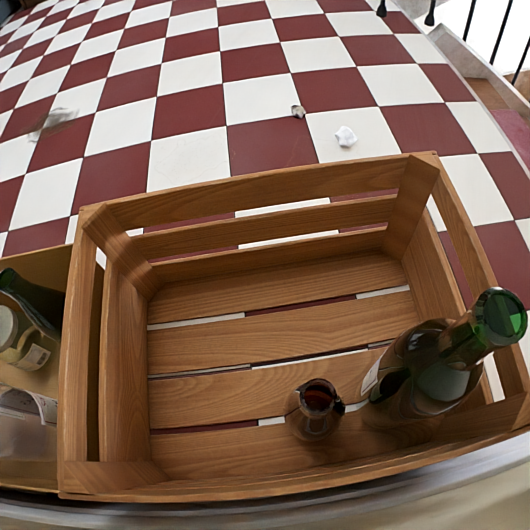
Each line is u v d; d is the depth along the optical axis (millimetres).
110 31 991
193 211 386
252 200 384
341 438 399
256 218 413
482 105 667
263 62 784
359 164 353
